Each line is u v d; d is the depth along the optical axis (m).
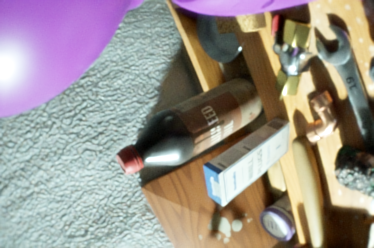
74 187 0.344
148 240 0.402
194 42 0.416
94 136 0.365
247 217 0.460
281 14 0.245
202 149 0.326
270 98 0.321
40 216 0.306
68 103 0.344
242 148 0.274
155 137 0.292
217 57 0.408
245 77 0.380
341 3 0.181
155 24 0.428
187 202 0.418
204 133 0.312
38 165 0.313
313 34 0.226
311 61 0.244
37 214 0.304
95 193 0.363
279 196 0.462
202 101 0.326
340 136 0.252
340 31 0.192
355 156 0.217
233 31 0.281
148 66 0.421
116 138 0.387
